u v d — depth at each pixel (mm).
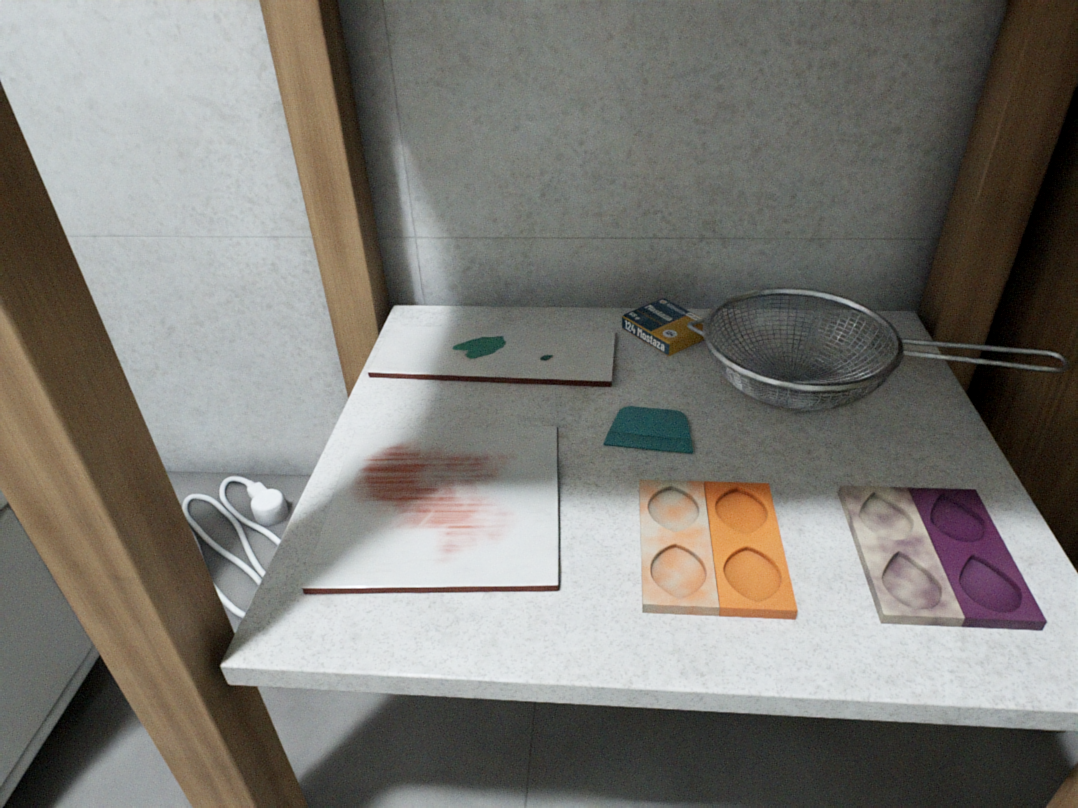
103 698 676
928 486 511
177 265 755
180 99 658
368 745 633
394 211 703
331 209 650
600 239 702
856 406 584
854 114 621
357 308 705
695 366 635
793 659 408
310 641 428
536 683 403
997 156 580
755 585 444
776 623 427
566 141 652
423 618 438
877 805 580
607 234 699
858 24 582
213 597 425
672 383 617
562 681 402
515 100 636
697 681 399
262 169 689
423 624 434
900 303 715
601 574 459
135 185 709
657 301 695
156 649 391
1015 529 477
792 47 596
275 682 422
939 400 586
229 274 756
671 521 488
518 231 704
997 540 460
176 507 386
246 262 746
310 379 824
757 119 629
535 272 727
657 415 577
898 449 542
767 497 496
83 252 755
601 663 410
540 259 719
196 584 407
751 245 694
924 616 418
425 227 709
